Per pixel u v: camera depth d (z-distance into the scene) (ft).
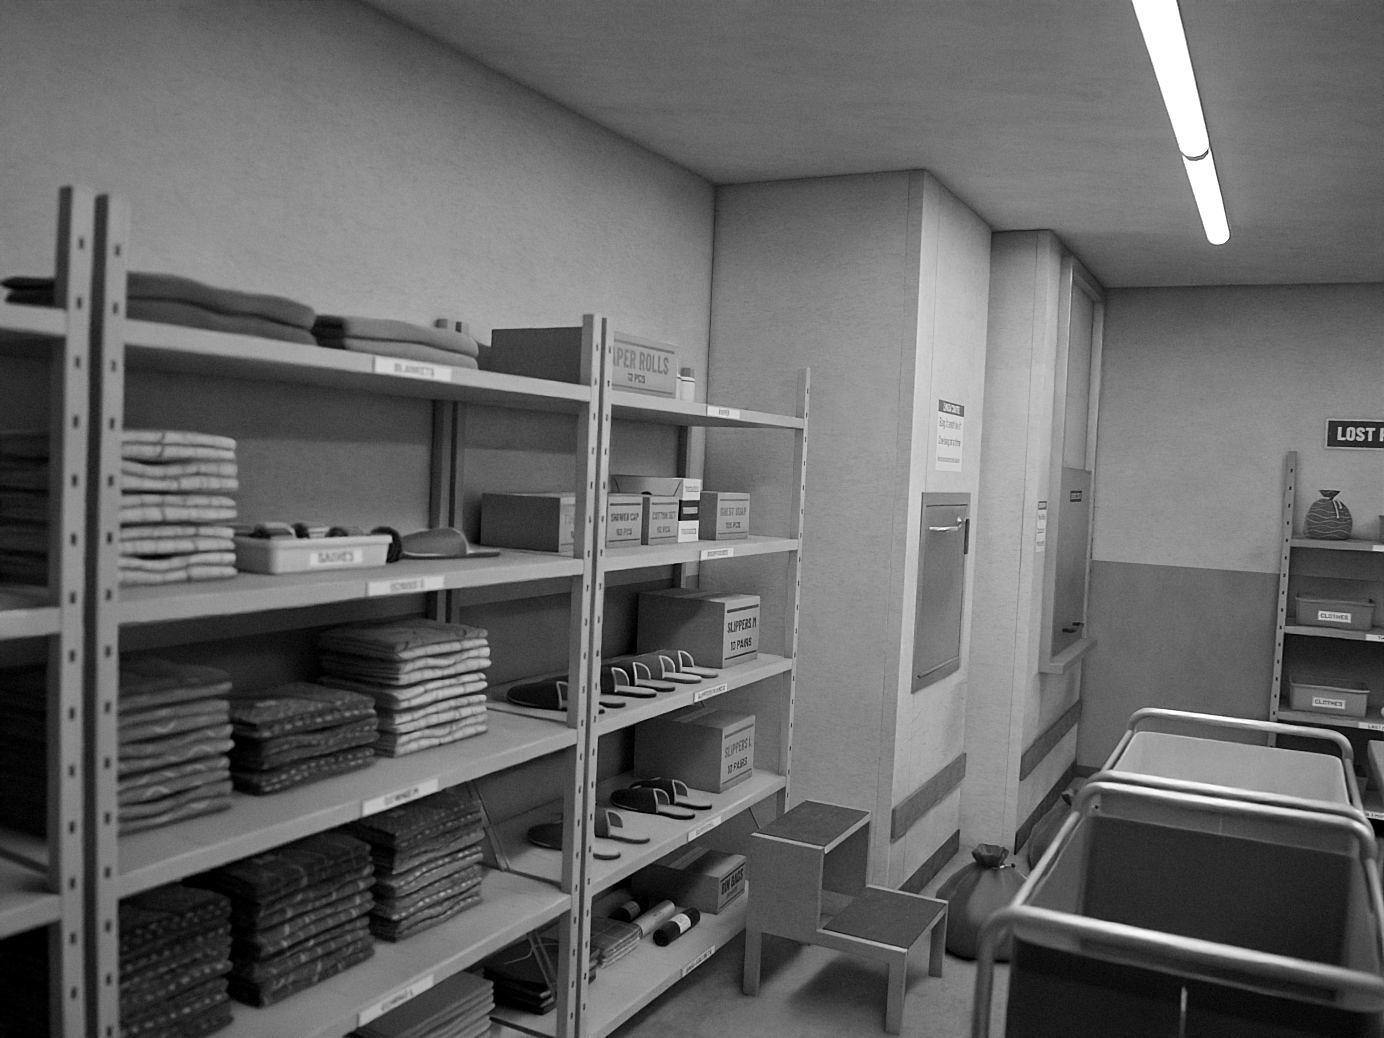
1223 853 6.951
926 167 11.603
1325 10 7.173
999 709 14.574
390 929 7.322
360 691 7.377
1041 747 15.438
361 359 6.127
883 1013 10.055
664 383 9.557
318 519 7.858
